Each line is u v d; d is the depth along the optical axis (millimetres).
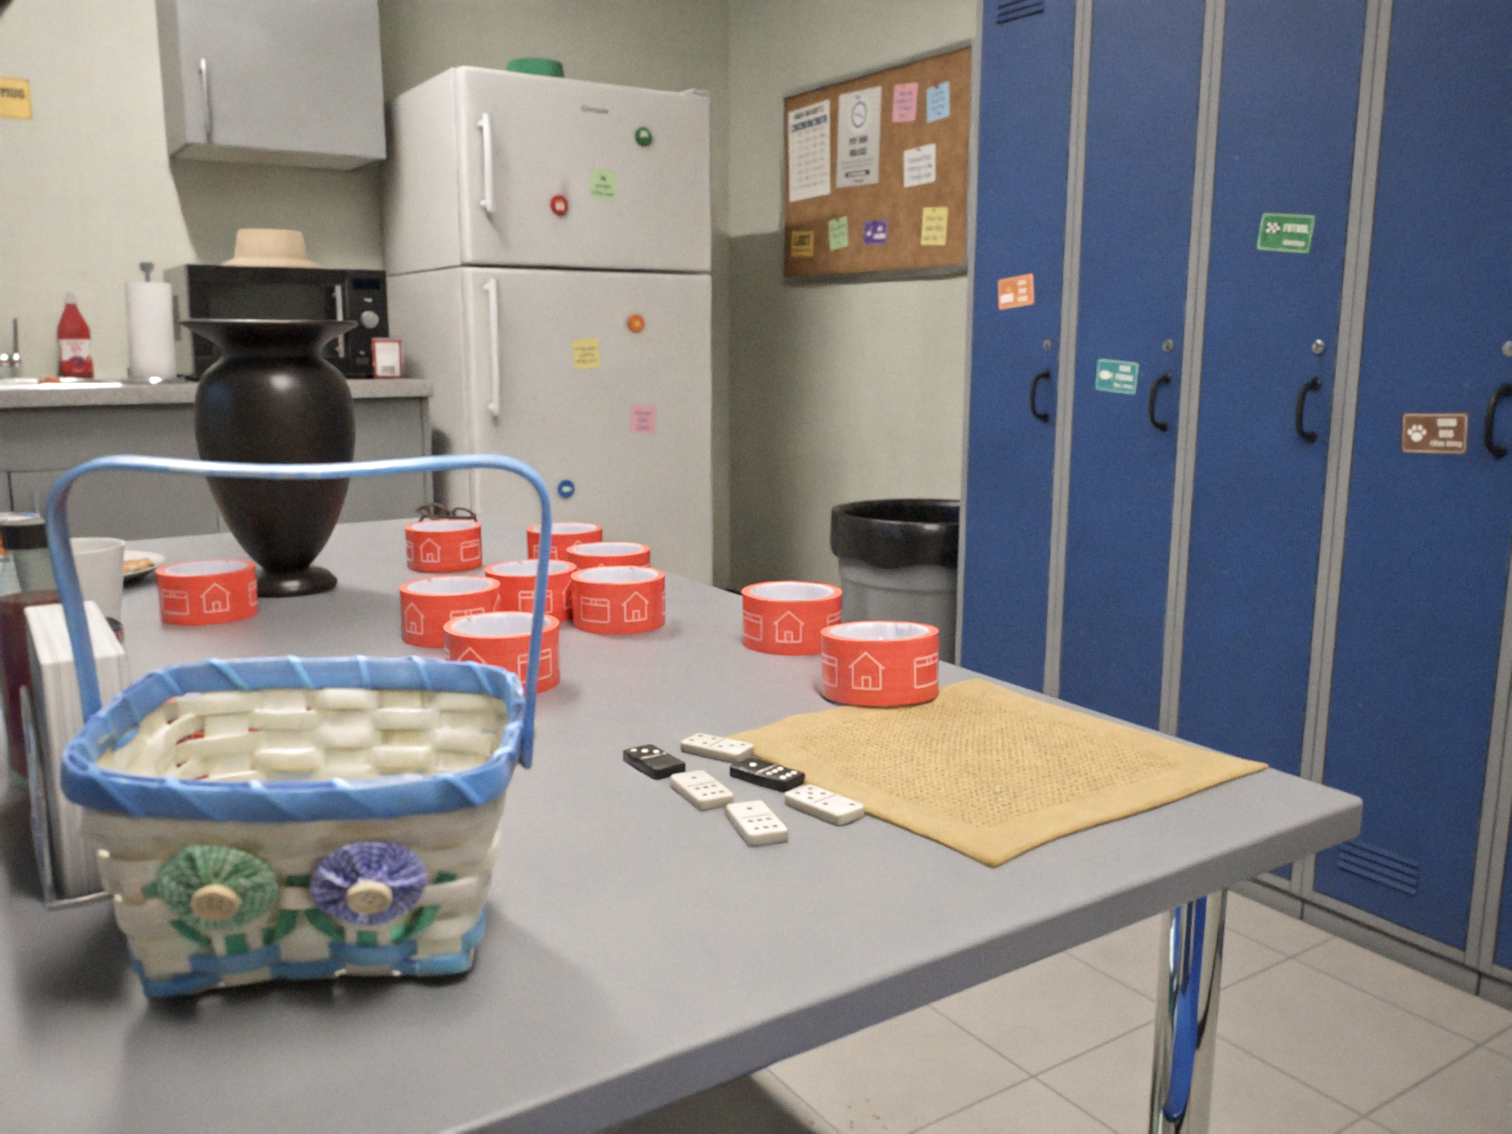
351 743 622
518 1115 456
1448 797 1914
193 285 2967
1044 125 2468
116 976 549
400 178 3406
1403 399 1913
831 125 3733
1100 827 718
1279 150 2047
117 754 542
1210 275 2181
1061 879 649
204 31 3019
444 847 509
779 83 3964
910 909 615
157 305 2884
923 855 679
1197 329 2214
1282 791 775
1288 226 2046
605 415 3309
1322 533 2049
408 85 3620
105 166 3224
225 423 1278
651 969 556
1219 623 2235
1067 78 2408
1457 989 1940
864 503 3330
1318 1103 1650
